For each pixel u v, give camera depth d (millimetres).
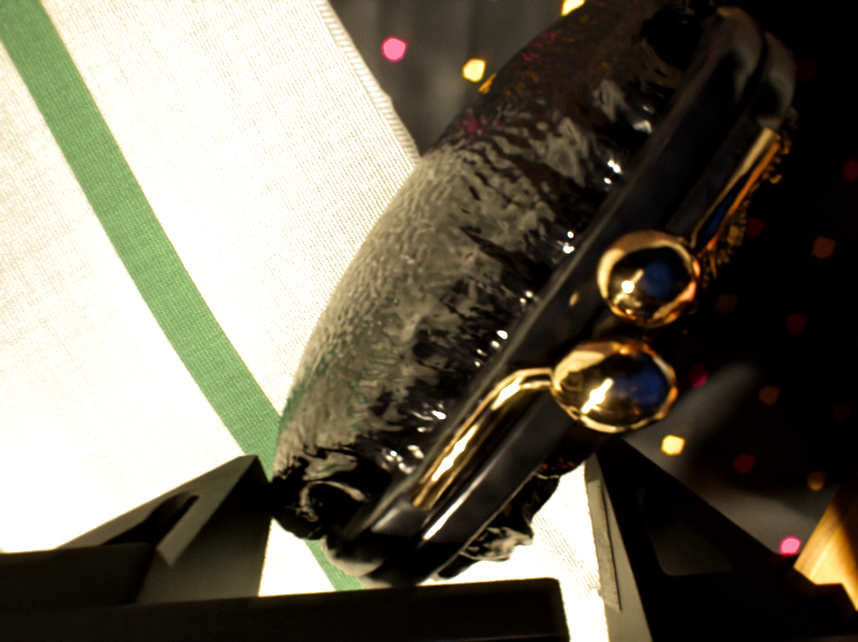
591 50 104
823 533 161
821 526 163
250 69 156
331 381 117
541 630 72
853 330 162
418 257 109
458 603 75
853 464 161
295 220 161
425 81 155
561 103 96
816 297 161
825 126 154
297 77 156
